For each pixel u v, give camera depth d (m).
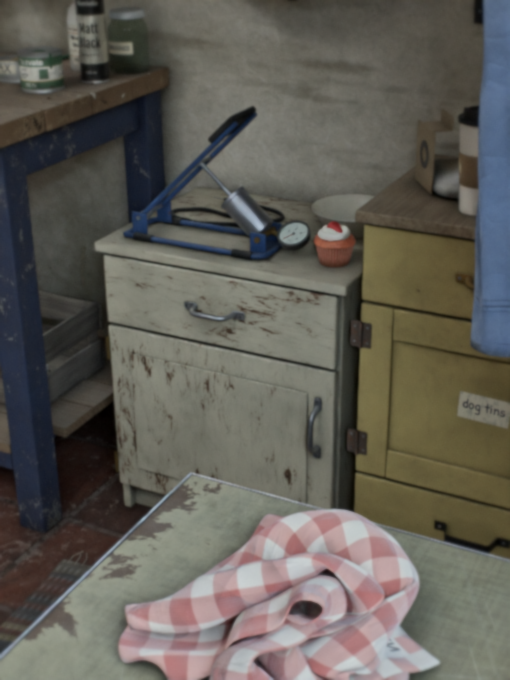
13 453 2.195
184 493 0.765
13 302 2.028
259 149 2.302
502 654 0.611
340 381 1.955
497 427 1.839
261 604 0.595
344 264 1.934
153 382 2.134
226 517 0.737
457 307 1.778
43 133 2.027
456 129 2.085
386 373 1.891
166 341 2.083
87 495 2.383
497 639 0.623
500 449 1.853
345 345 1.937
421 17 2.031
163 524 0.731
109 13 2.213
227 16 2.216
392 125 2.142
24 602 2.047
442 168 1.884
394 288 1.818
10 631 1.969
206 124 2.339
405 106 2.114
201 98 2.319
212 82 2.292
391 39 2.075
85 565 2.150
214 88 2.295
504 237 1.101
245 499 0.757
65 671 0.602
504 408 1.818
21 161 1.953
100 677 0.598
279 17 2.164
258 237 1.967
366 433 1.960
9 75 2.171
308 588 0.567
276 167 2.300
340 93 2.167
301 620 0.569
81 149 2.146
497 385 1.808
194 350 2.059
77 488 2.408
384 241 1.792
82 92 2.085
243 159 2.330
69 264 2.677
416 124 2.118
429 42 2.043
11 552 2.194
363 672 0.568
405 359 1.870
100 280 2.651
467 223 1.720
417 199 1.836
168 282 2.024
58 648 0.619
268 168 2.310
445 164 1.906
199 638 0.624
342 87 2.160
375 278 1.827
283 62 2.198
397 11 2.048
